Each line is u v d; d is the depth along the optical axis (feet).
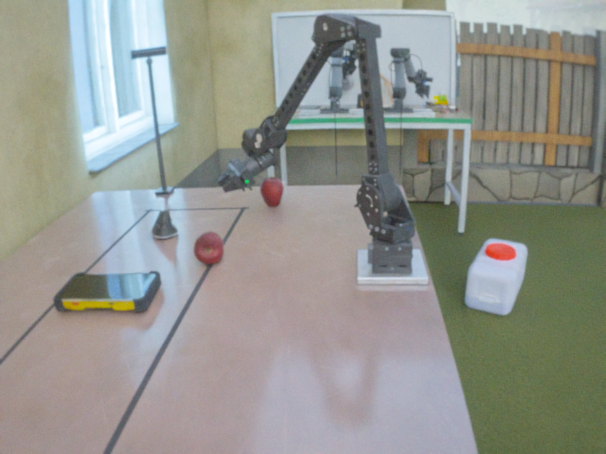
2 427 2.198
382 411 2.331
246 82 12.393
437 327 2.976
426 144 13.116
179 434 2.233
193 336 3.016
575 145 12.533
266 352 2.838
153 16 8.984
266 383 2.578
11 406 2.363
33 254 4.329
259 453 2.115
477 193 13.041
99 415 2.344
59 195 5.887
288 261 3.948
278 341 2.936
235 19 11.735
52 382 2.583
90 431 2.231
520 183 12.768
